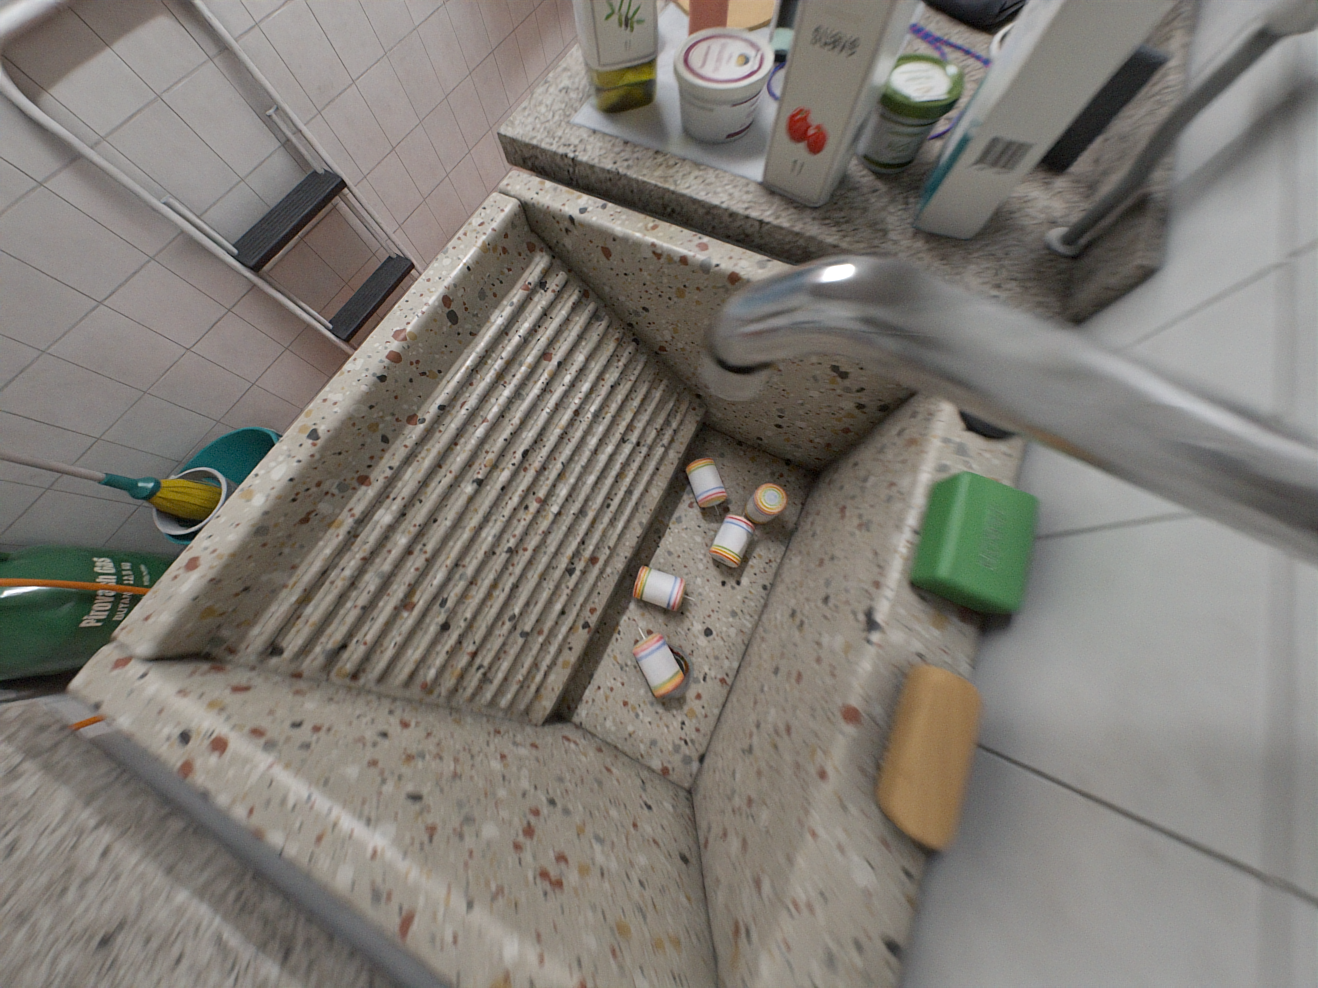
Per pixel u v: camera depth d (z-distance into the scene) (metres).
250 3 0.786
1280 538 0.071
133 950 0.191
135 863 0.202
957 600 0.241
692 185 0.347
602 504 0.478
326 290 1.130
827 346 0.080
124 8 0.668
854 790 0.221
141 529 0.984
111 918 0.195
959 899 0.191
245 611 0.298
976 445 0.285
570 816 0.322
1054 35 0.212
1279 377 0.164
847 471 0.453
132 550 0.909
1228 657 0.141
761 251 0.361
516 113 0.384
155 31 0.704
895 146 0.323
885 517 0.303
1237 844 0.121
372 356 0.322
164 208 0.768
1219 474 0.066
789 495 0.588
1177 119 0.235
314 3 0.866
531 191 0.378
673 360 0.505
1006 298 0.301
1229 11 0.290
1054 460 0.257
